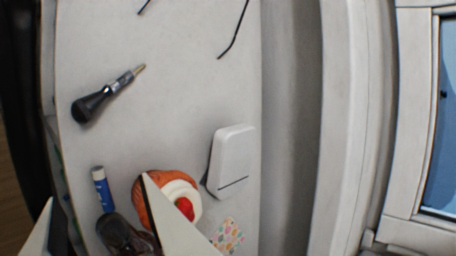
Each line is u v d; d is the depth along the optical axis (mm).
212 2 313
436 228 324
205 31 314
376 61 326
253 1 366
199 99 327
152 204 93
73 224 488
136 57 257
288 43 381
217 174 321
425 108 319
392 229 386
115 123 253
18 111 711
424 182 342
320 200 313
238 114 382
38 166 901
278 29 388
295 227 436
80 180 233
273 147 441
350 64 255
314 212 322
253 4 367
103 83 236
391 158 393
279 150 433
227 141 300
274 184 454
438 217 333
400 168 367
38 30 567
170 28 279
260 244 506
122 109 257
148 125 282
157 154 296
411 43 313
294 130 405
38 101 617
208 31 318
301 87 382
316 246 327
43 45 386
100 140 244
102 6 215
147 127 282
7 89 658
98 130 241
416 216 356
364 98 292
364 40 276
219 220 390
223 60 344
